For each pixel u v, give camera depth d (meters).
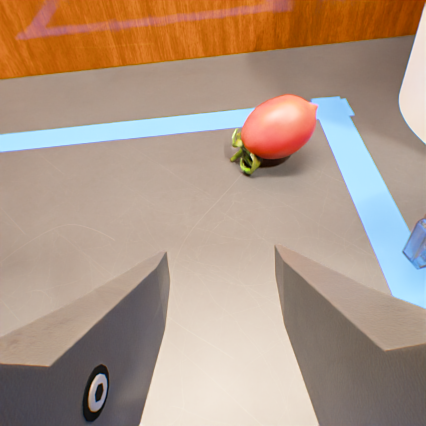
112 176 0.370
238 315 0.258
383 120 0.396
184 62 0.527
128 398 0.070
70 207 0.345
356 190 0.329
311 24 0.508
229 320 0.256
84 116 0.451
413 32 0.526
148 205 0.338
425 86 0.346
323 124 0.400
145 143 0.403
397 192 0.324
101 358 0.060
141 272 0.083
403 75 0.455
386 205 0.314
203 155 0.381
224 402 0.220
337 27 0.514
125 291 0.072
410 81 0.376
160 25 0.497
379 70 0.468
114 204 0.343
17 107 0.479
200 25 0.500
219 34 0.511
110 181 0.365
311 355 0.072
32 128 0.442
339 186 0.335
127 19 0.489
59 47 0.511
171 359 0.240
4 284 0.291
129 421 0.070
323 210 0.317
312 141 0.382
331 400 0.064
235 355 0.239
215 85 0.476
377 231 0.297
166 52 0.525
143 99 0.467
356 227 0.301
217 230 0.311
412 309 0.055
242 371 0.232
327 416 0.067
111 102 0.468
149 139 0.408
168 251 0.300
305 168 0.355
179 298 0.270
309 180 0.343
